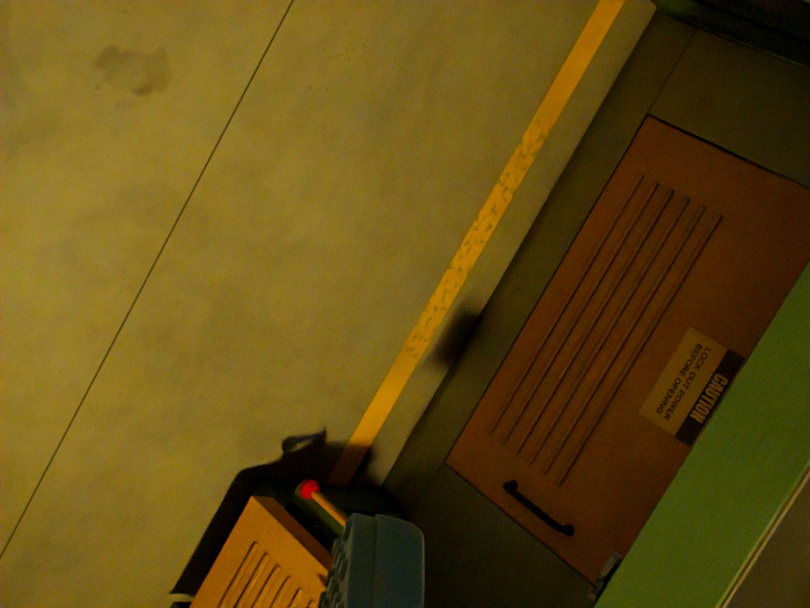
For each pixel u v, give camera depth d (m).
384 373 2.352
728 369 2.139
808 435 1.622
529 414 2.372
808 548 2.418
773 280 2.122
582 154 2.427
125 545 2.066
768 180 2.167
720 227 2.205
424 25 1.939
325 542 2.302
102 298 1.752
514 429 2.386
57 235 1.640
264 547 2.070
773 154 2.176
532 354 2.394
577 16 2.211
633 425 2.230
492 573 2.353
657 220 2.288
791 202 2.132
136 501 2.028
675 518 1.713
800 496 2.449
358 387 2.314
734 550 1.652
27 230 1.602
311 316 2.107
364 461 2.460
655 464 2.187
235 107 1.747
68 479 1.889
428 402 2.518
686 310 2.213
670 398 2.195
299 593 1.997
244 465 2.187
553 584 2.267
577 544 2.249
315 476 2.363
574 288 2.364
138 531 2.071
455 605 2.390
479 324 2.496
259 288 1.977
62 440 1.838
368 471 2.489
